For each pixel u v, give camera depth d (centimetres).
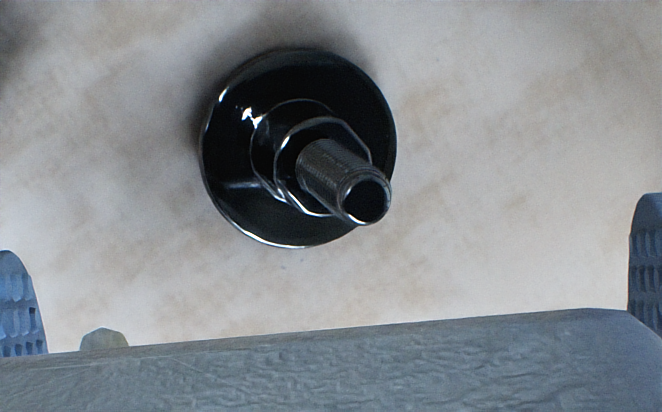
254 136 20.0
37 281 20.8
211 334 21.7
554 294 22.8
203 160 20.0
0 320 13.7
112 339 5.7
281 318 21.9
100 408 5.0
